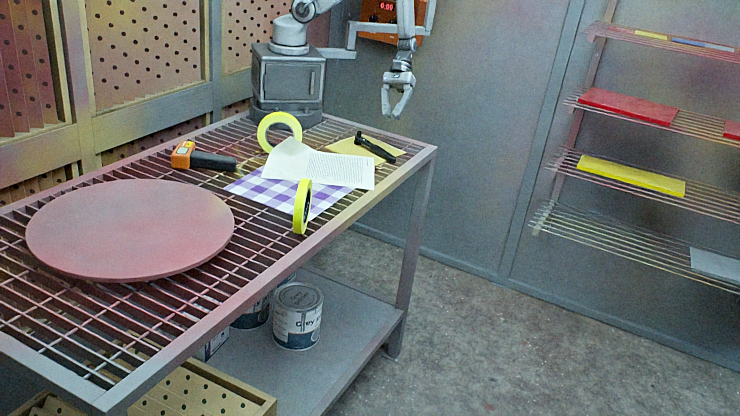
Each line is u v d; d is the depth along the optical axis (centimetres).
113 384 91.9
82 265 110.5
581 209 245.9
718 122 207.6
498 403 215.5
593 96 211.9
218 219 130.0
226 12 209.6
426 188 194.8
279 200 148.0
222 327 109.0
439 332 246.2
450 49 251.1
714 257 220.0
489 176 264.6
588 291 263.6
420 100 266.1
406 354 232.5
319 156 173.8
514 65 241.4
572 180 248.2
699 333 248.0
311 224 141.1
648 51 217.6
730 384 238.5
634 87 224.2
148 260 114.1
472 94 254.1
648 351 250.7
